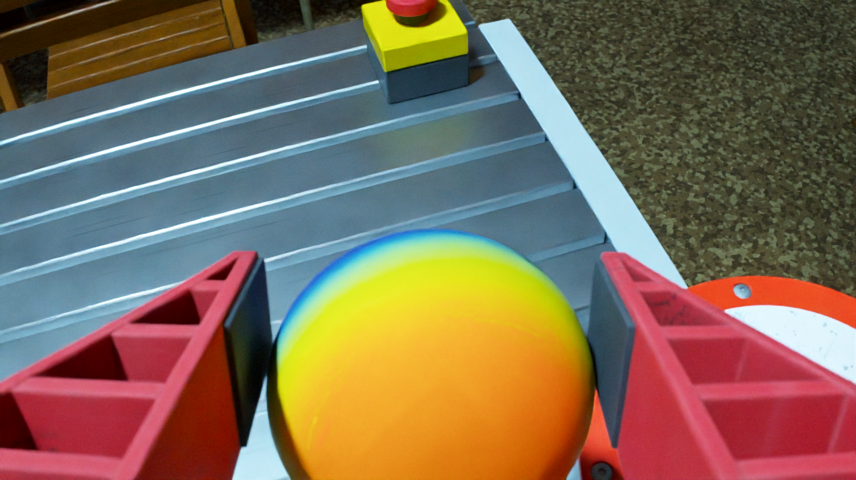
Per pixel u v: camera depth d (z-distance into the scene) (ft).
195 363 0.298
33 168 1.979
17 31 3.402
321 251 1.750
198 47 4.457
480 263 0.364
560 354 0.358
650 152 5.716
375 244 0.384
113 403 0.278
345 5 7.239
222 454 0.331
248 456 1.416
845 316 0.715
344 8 7.206
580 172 1.846
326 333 0.350
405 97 2.028
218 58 2.226
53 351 1.593
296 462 0.361
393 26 1.961
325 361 0.345
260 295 0.398
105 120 2.083
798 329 0.710
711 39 6.592
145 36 4.587
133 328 0.326
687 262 5.035
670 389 0.283
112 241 1.787
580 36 6.699
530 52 2.161
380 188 1.839
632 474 0.332
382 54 1.911
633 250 1.684
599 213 1.759
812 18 6.762
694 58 6.425
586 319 1.613
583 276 1.636
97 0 3.473
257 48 2.243
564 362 0.359
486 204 1.796
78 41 4.628
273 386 0.371
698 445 0.249
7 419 0.277
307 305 0.371
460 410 0.336
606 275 0.385
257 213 1.847
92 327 1.629
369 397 0.335
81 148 2.014
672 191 5.450
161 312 0.348
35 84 6.839
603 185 1.814
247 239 1.763
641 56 6.473
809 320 0.715
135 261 1.742
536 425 0.350
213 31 4.554
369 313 0.345
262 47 2.245
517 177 1.834
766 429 0.280
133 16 3.625
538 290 0.369
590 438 0.657
